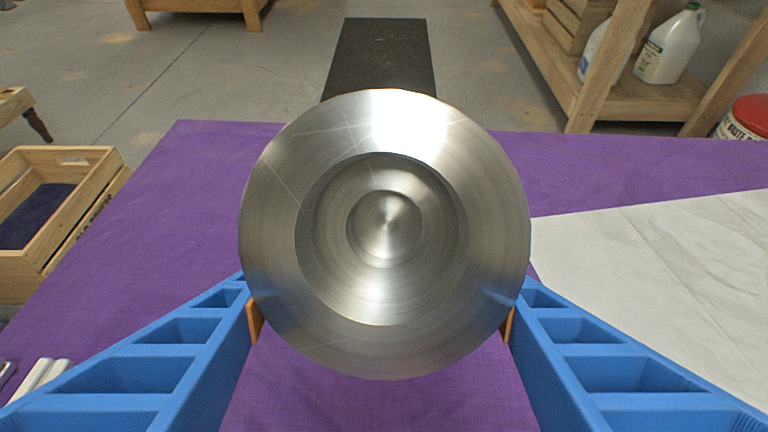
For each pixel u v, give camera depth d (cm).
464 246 8.9
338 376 24.7
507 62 219.9
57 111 179.6
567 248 32.4
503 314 8.4
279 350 26.0
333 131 8.2
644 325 27.4
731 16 151.7
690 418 5.9
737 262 31.4
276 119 175.3
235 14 276.1
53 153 120.5
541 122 174.4
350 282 10.3
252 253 8.6
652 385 6.9
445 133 8.1
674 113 152.3
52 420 5.8
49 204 116.6
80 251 32.0
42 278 96.2
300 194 8.4
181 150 42.2
